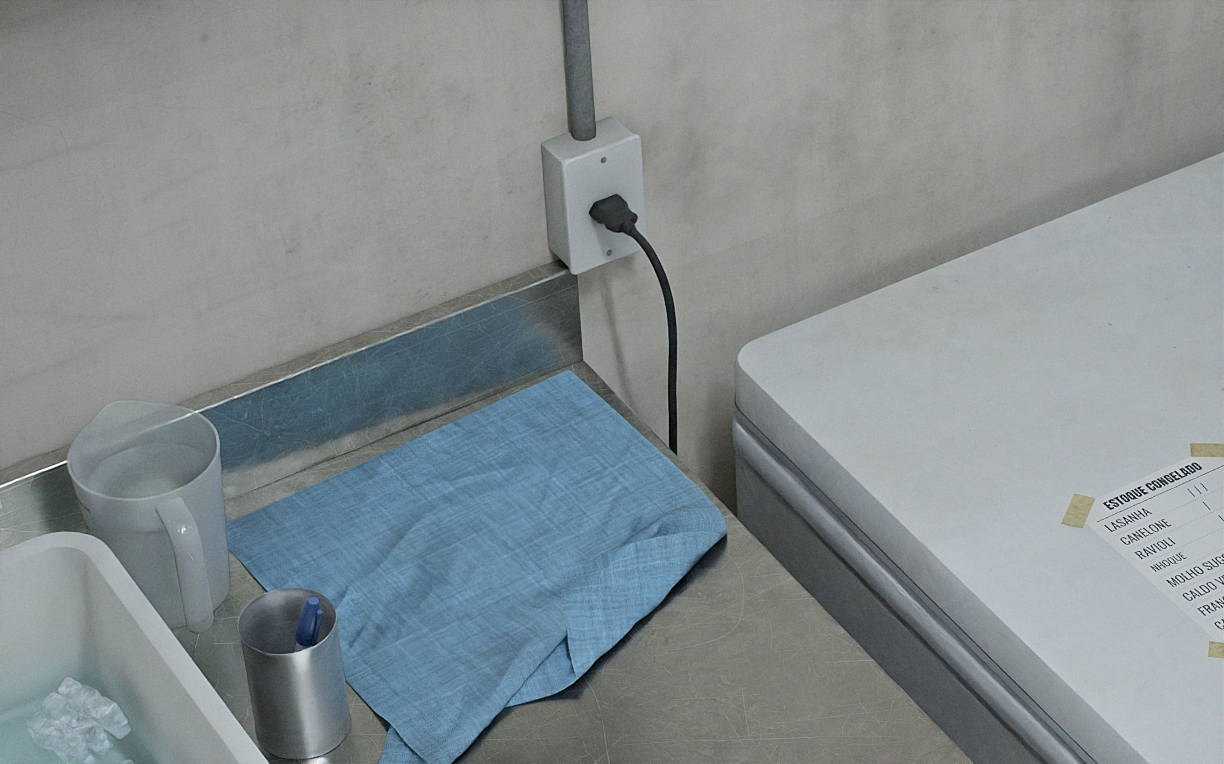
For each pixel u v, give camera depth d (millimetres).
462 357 2702
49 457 2546
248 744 2174
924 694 2639
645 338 2849
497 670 2449
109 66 2404
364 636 2504
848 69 2803
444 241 2667
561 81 2641
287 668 2342
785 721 2406
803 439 2677
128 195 2476
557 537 2587
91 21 2375
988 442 2643
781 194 2842
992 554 2532
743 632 2487
